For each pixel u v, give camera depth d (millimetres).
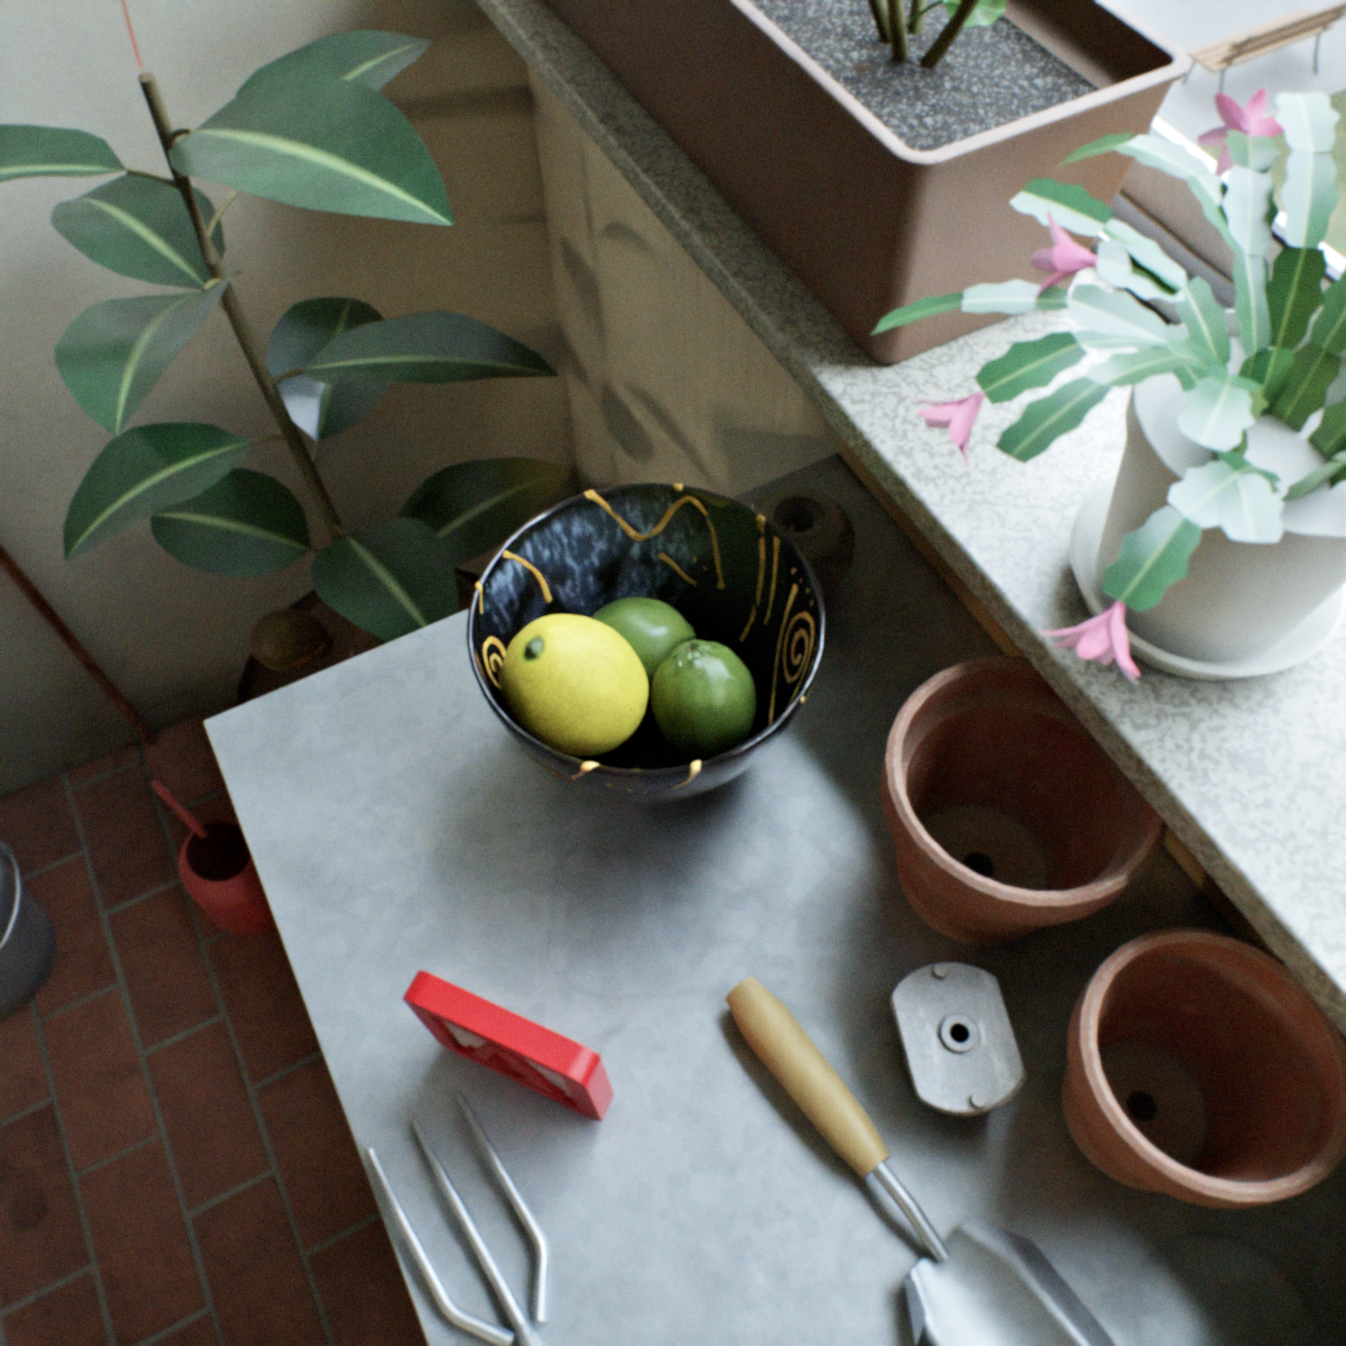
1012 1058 576
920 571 801
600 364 1362
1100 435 634
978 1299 561
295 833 703
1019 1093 614
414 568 1001
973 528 601
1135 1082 610
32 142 785
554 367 1503
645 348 1199
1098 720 546
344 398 1059
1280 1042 547
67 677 1506
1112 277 454
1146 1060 616
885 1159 584
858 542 816
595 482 1609
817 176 621
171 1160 1360
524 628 638
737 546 705
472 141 1206
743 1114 611
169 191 951
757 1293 566
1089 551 580
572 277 1321
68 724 1572
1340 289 480
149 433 952
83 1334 1264
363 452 1457
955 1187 590
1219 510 407
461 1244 580
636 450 1374
